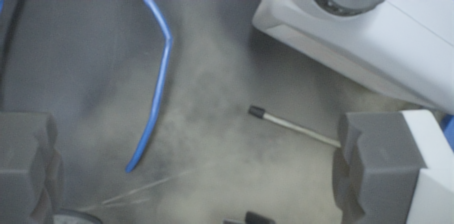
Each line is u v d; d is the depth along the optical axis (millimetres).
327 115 558
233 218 565
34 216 92
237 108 556
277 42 551
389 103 558
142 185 560
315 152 561
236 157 560
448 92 348
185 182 561
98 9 545
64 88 551
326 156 561
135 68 550
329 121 559
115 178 559
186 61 551
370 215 94
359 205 96
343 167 105
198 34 549
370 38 319
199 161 559
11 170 86
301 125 558
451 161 90
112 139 556
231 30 549
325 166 562
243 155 560
